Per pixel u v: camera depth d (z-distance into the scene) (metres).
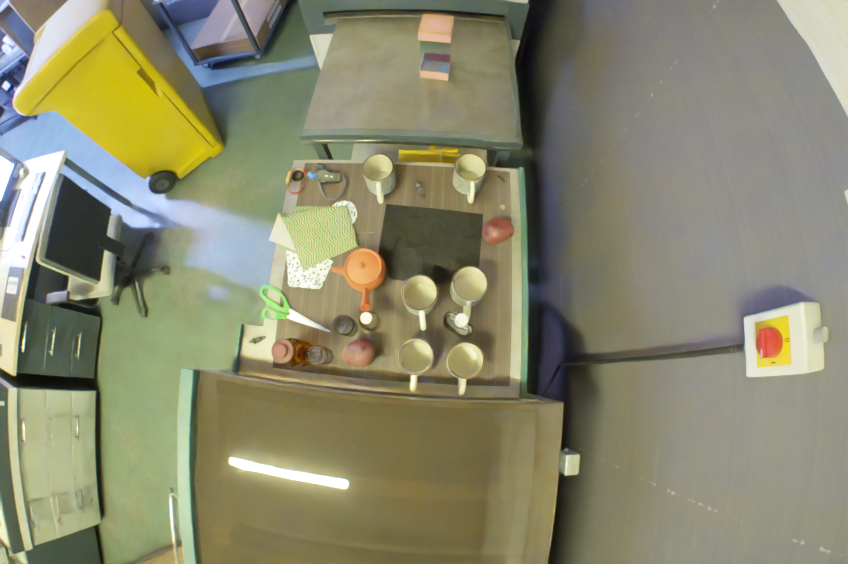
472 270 0.886
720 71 0.505
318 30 1.315
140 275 1.865
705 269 0.609
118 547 1.351
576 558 0.939
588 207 1.256
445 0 1.165
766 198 0.431
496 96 1.131
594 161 1.196
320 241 0.965
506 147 1.068
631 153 0.926
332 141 1.084
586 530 0.933
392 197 1.013
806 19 0.252
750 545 0.320
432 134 1.047
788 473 0.304
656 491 0.646
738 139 0.489
